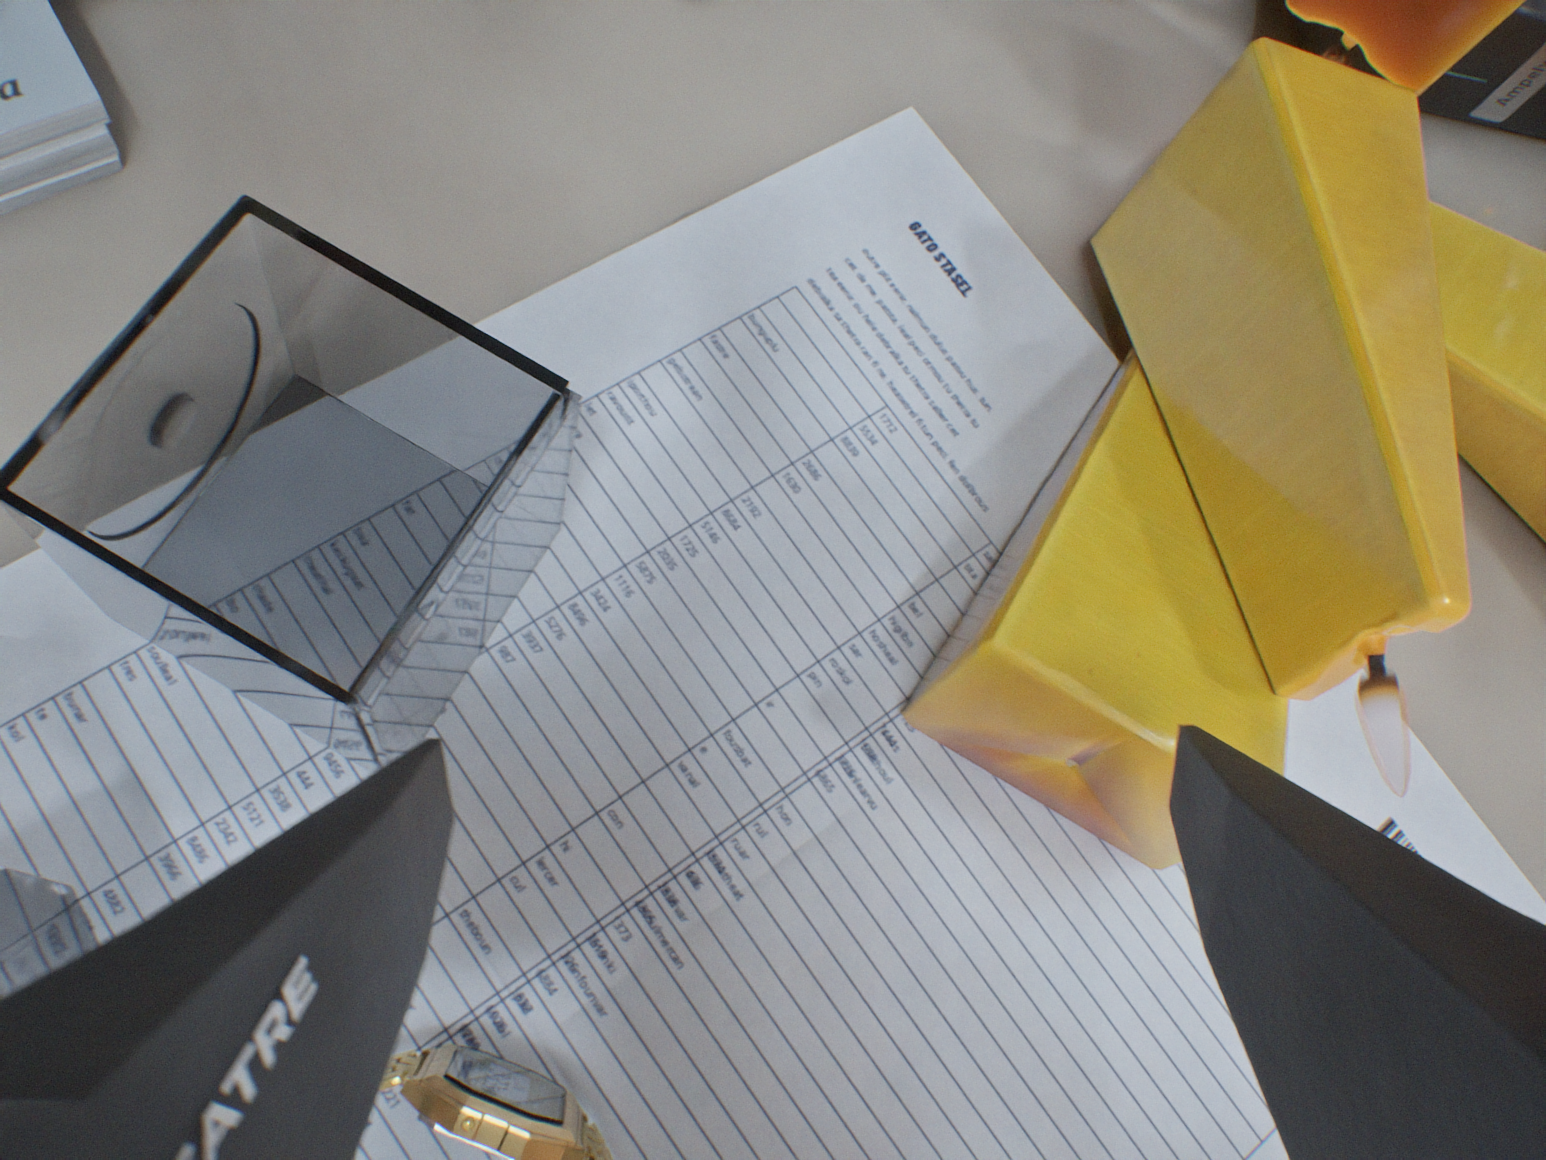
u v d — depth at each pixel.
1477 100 0.423
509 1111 0.237
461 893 0.283
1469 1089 0.077
